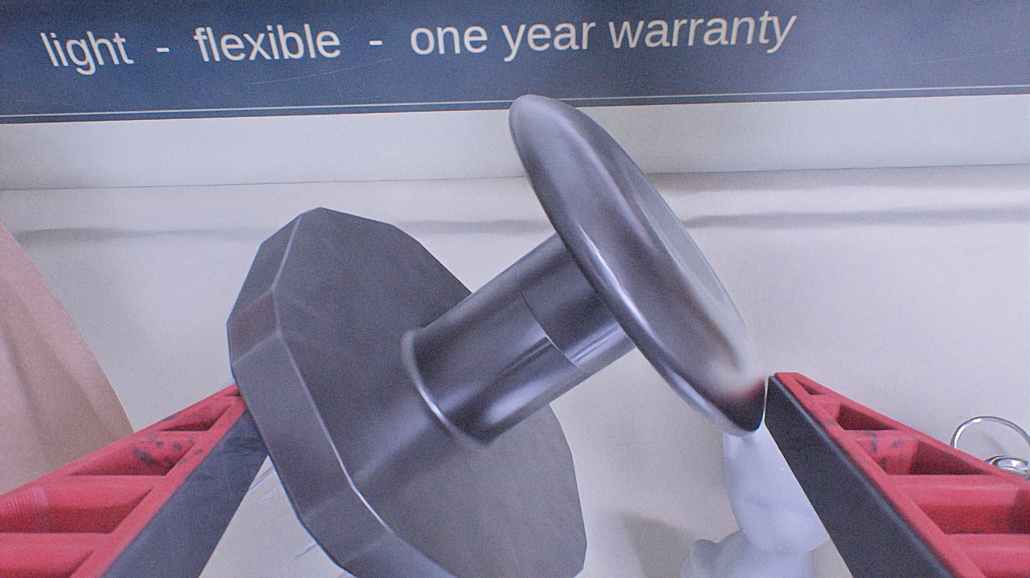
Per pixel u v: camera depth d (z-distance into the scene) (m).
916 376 0.354
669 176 0.499
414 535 0.105
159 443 0.104
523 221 0.465
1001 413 0.335
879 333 0.377
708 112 0.472
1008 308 0.388
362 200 0.491
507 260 0.435
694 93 0.464
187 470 0.095
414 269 0.157
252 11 0.436
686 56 0.449
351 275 0.134
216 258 0.448
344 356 0.117
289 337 0.108
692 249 0.132
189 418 0.113
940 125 0.476
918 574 0.079
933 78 0.455
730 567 0.224
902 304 0.393
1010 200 0.462
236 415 0.112
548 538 0.136
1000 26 0.435
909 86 0.459
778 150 0.489
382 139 0.488
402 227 0.465
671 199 0.478
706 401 0.101
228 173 0.506
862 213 0.458
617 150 0.127
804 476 0.111
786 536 0.194
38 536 0.081
